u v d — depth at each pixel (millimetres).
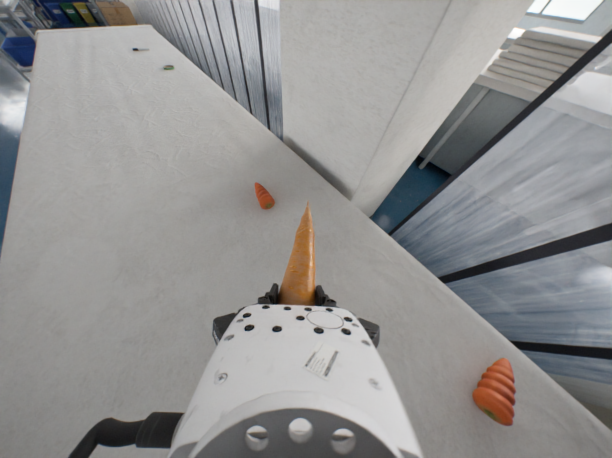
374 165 658
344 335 100
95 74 1250
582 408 389
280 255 553
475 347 443
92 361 389
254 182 729
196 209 636
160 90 1162
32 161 726
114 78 1232
